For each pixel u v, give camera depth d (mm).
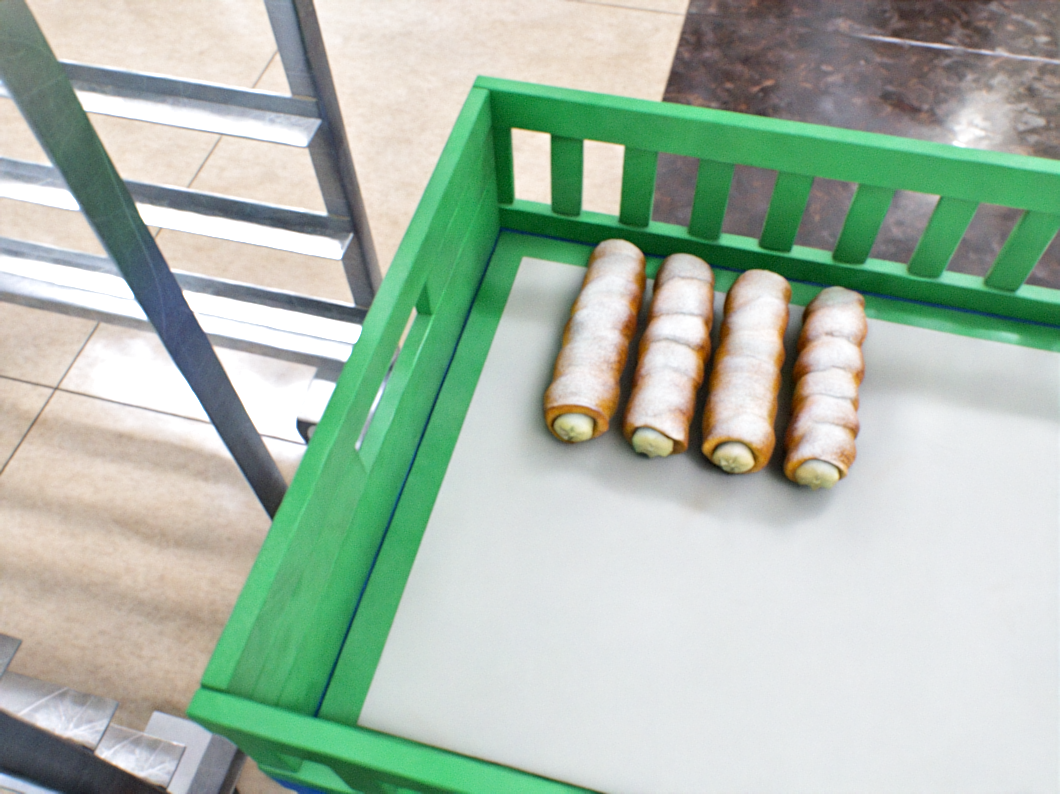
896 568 505
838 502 529
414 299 493
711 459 533
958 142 1298
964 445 547
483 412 569
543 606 499
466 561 515
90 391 1102
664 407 518
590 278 582
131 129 1363
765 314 552
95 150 414
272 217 744
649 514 527
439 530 526
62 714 531
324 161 676
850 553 511
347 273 785
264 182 1293
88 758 508
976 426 554
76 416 1083
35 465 1047
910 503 527
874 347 588
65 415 1084
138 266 462
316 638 450
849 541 515
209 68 1437
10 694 539
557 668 480
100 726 527
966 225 550
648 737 460
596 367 535
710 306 568
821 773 448
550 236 651
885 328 596
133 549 986
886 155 520
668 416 518
